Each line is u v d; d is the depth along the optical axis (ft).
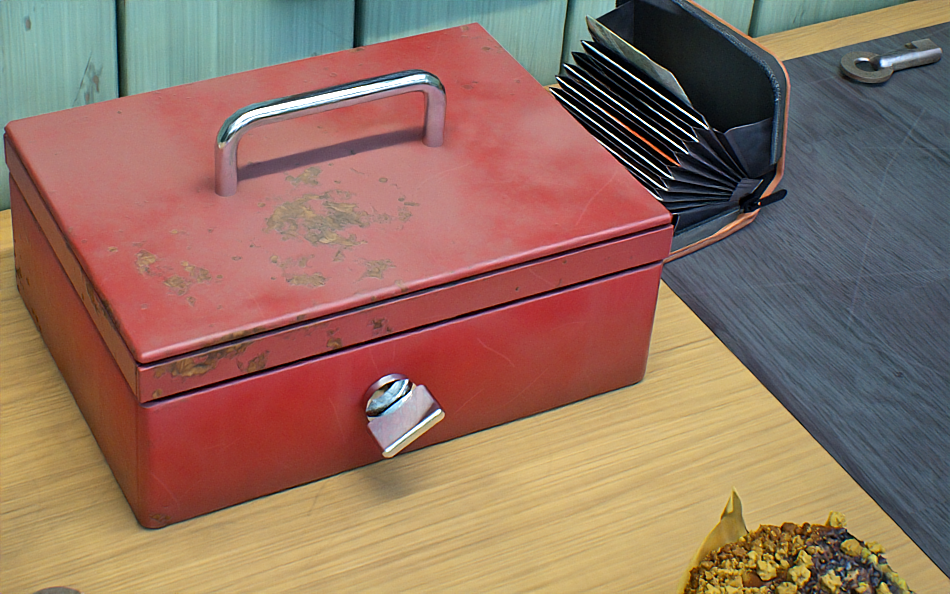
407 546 2.326
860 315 2.732
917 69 3.304
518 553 2.324
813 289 2.778
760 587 1.990
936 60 3.309
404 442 2.322
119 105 2.602
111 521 2.342
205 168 2.486
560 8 3.169
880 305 2.753
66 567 2.276
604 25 2.981
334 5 2.965
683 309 2.731
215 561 2.294
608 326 2.500
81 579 2.262
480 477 2.431
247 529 2.340
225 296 2.267
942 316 2.737
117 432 2.333
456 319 2.373
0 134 2.816
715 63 2.903
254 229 2.380
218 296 2.267
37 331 2.635
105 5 2.779
